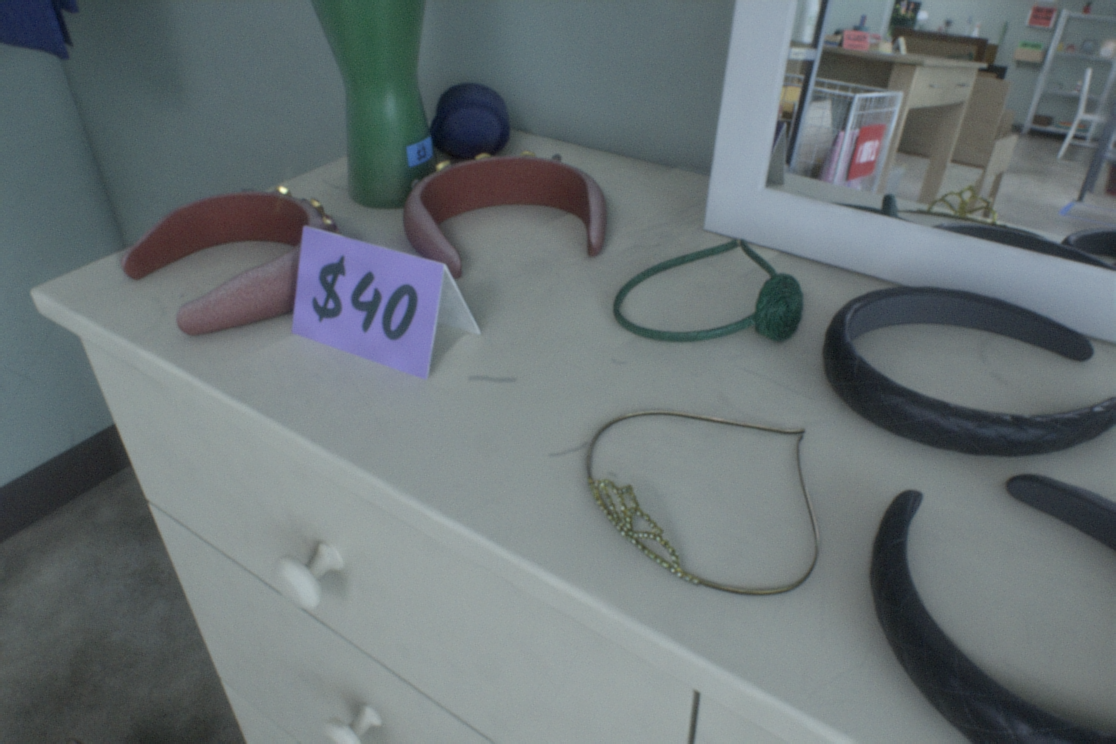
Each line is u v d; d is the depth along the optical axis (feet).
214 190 4.196
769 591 1.235
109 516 5.246
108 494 5.406
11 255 4.621
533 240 2.179
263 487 1.892
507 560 1.325
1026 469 1.446
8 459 4.979
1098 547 1.302
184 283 2.041
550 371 1.711
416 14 2.128
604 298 1.937
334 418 1.605
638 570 1.287
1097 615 1.200
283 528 1.937
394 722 2.116
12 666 4.380
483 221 2.276
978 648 1.161
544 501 1.412
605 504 1.390
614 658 1.370
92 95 4.465
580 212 2.242
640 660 1.328
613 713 1.456
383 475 1.473
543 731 1.648
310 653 2.243
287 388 1.686
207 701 4.188
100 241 4.992
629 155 2.637
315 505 1.773
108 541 5.076
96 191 4.877
